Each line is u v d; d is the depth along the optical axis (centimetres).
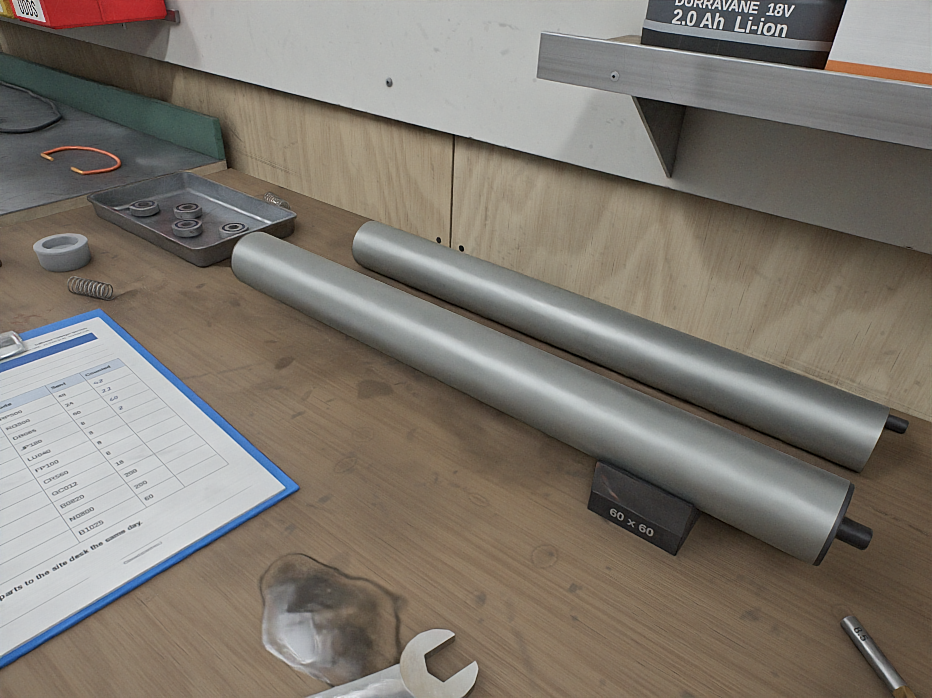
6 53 128.0
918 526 41.3
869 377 56.1
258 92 89.8
